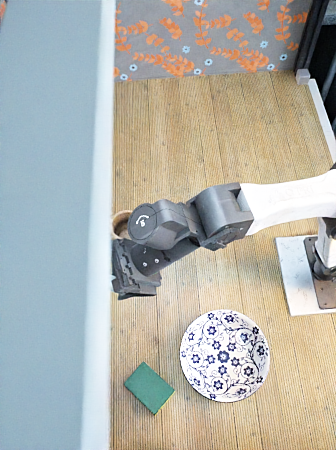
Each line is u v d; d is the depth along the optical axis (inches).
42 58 4.60
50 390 2.87
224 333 37.76
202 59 52.63
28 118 4.15
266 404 35.08
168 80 54.83
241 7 46.27
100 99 4.28
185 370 35.01
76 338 3.05
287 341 37.61
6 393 2.87
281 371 36.36
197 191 46.00
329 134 49.42
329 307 38.17
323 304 38.34
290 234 42.94
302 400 35.11
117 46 50.03
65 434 2.73
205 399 35.49
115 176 47.45
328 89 68.92
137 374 35.51
